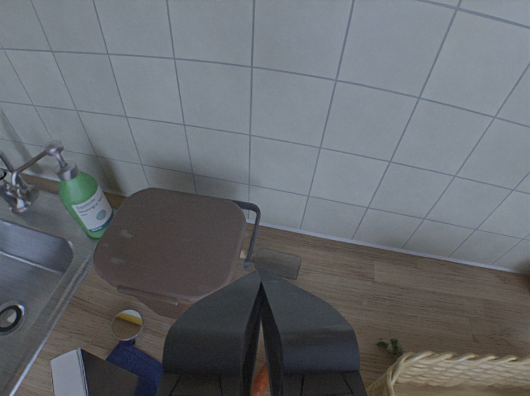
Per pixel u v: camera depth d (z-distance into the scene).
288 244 0.513
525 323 0.426
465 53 0.254
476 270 0.497
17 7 0.298
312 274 0.475
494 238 0.443
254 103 0.353
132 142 0.445
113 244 0.302
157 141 0.433
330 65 0.298
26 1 0.291
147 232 0.318
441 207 0.417
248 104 0.355
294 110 0.349
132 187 0.537
